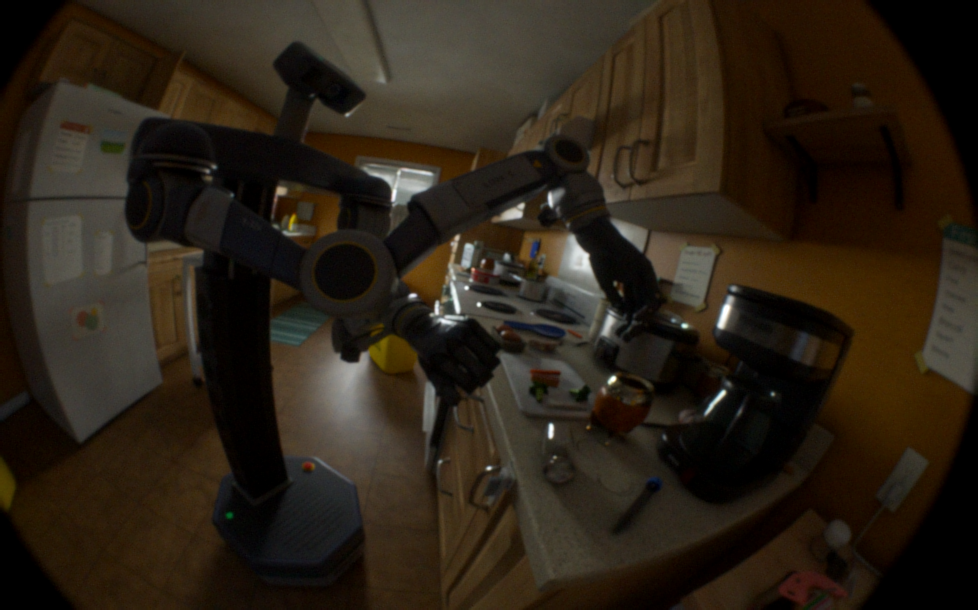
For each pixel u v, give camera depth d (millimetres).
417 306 397
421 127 2790
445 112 2298
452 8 886
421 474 1240
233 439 553
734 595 112
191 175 256
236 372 550
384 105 2257
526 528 243
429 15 953
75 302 523
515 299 1522
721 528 199
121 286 809
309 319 2872
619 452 374
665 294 882
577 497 278
